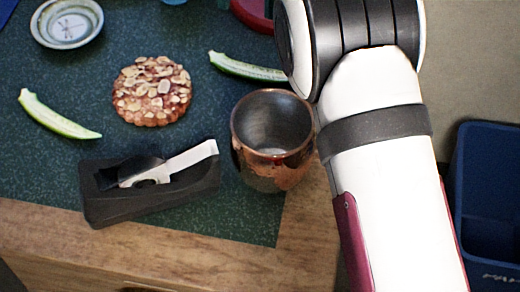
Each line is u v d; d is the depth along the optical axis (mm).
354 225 300
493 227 1538
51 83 825
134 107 781
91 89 820
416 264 287
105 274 703
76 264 695
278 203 732
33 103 793
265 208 729
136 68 818
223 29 878
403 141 297
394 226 290
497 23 1148
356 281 309
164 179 703
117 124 790
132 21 885
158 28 878
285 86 825
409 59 310
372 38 305
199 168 705
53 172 752
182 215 723
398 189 293
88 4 876
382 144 296
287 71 332
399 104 300
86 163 687
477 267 1171
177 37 869
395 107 298
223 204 731
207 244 705
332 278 685
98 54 852
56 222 718
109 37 868
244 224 718
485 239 1521
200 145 700
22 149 770
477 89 1303
